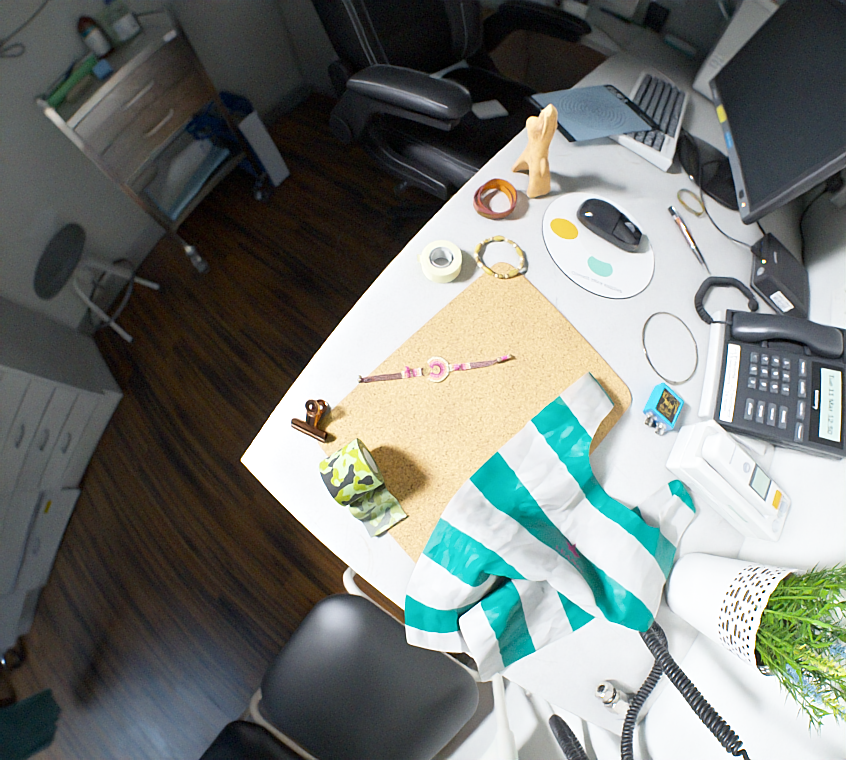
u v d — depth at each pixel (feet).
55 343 2.818
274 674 1.753
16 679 2.366
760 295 1.371
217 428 3.610
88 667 2.738
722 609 0.756
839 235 1.167
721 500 1.044
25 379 2.026
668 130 1.538
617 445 1.235
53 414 2.532
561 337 1.312
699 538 1.147
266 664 3.023
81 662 2.740
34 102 1.331
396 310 1.345
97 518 3.295
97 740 2.394
